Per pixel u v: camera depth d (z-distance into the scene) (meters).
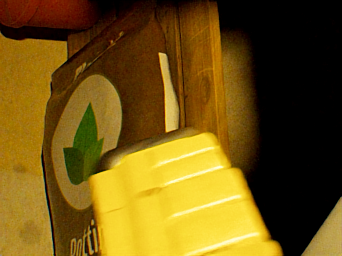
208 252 0.128
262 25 2.028
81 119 1.845
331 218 0.665
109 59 1.812
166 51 1.790
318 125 1.839
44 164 2.101
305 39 1.916
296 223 1.831
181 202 0.142
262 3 2.043
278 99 1.942
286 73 1.939
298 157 1.863
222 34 2.128
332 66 1.842
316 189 1.808
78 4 2.035
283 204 1.868
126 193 0.151
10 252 1.976
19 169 2.058
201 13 1.803
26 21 1.991
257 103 1.989
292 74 1.925
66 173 1.852
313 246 0.667
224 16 2.136
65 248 1.826
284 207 1.865
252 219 0.133
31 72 2.165
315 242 0.667
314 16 1.910
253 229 0.130
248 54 2.044
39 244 2.024
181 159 0.156
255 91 2.002
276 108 1.941
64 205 1.856
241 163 1.989
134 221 0.142
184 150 0.158
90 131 1.811
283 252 1.842
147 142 0.164
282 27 1.977
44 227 2.045
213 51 1.755
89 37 2.106
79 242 1.778
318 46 1.883
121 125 1.738
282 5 1.991
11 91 2.115
